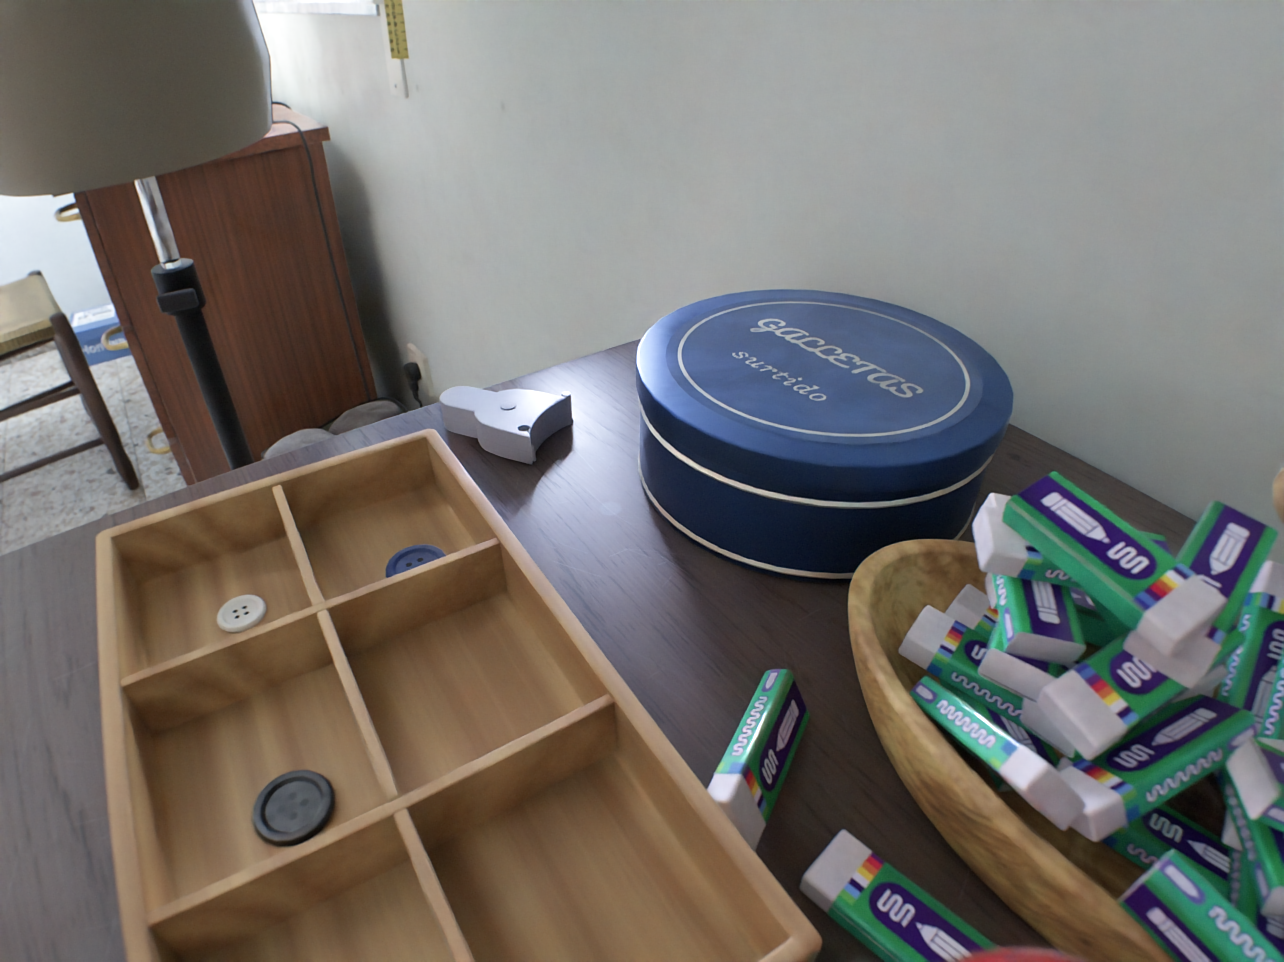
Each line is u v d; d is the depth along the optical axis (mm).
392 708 251
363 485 333
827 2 426
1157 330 346
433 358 1316
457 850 211
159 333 1169
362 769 232
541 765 219
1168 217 322
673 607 298
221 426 769
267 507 312
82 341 2057
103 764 233
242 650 241
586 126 679
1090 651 252
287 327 1302
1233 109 280
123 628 250
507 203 865
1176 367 345
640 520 343
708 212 587
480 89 818
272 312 1272
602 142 668
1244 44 265
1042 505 205
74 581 304
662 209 634
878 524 289
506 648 273
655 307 696
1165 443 363
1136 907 152
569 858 210
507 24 722
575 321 834
